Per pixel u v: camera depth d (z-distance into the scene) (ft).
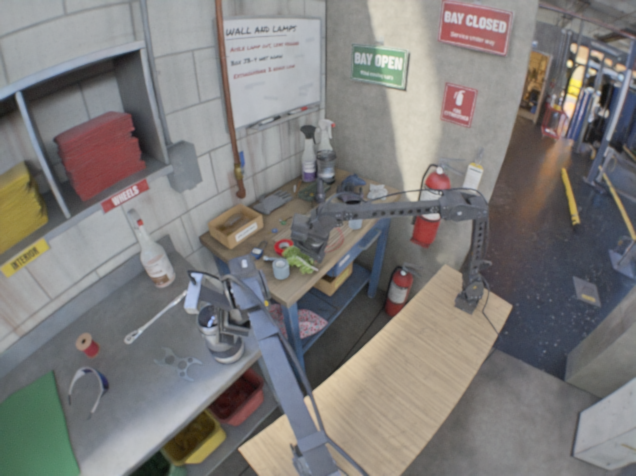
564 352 4.878
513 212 9.424
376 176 5.154
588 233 8.424
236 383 3.864
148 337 2.457
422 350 3.093
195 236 3.812
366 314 6.179
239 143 3.812
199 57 2.729
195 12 2.388
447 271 4.100
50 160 1.853
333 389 2.755
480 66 3.047
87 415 1.690
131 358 2.244
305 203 4.475
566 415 3.720
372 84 4.212
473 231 2.805
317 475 0.867
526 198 10.292
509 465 3.273
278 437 2.324
